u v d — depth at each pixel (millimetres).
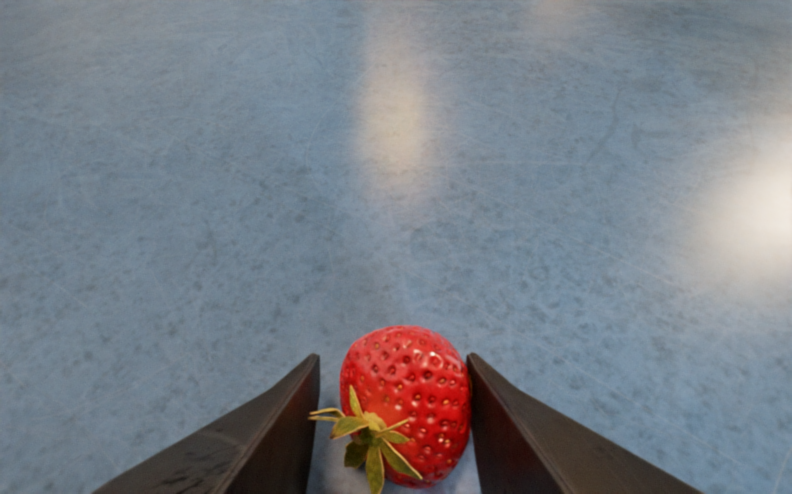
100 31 291
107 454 131
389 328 116
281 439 89
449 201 187
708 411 132
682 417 131
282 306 159
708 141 204
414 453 105
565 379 139
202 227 184
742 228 173
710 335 146
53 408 140
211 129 223
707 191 185
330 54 262
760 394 134
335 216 185
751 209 178
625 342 146
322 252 173
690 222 175
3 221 190
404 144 210
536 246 171
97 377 146
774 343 144
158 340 153
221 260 173
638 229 174
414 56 257
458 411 103
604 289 158
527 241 173
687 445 126
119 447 132
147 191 198
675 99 223
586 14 279
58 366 149
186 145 216
